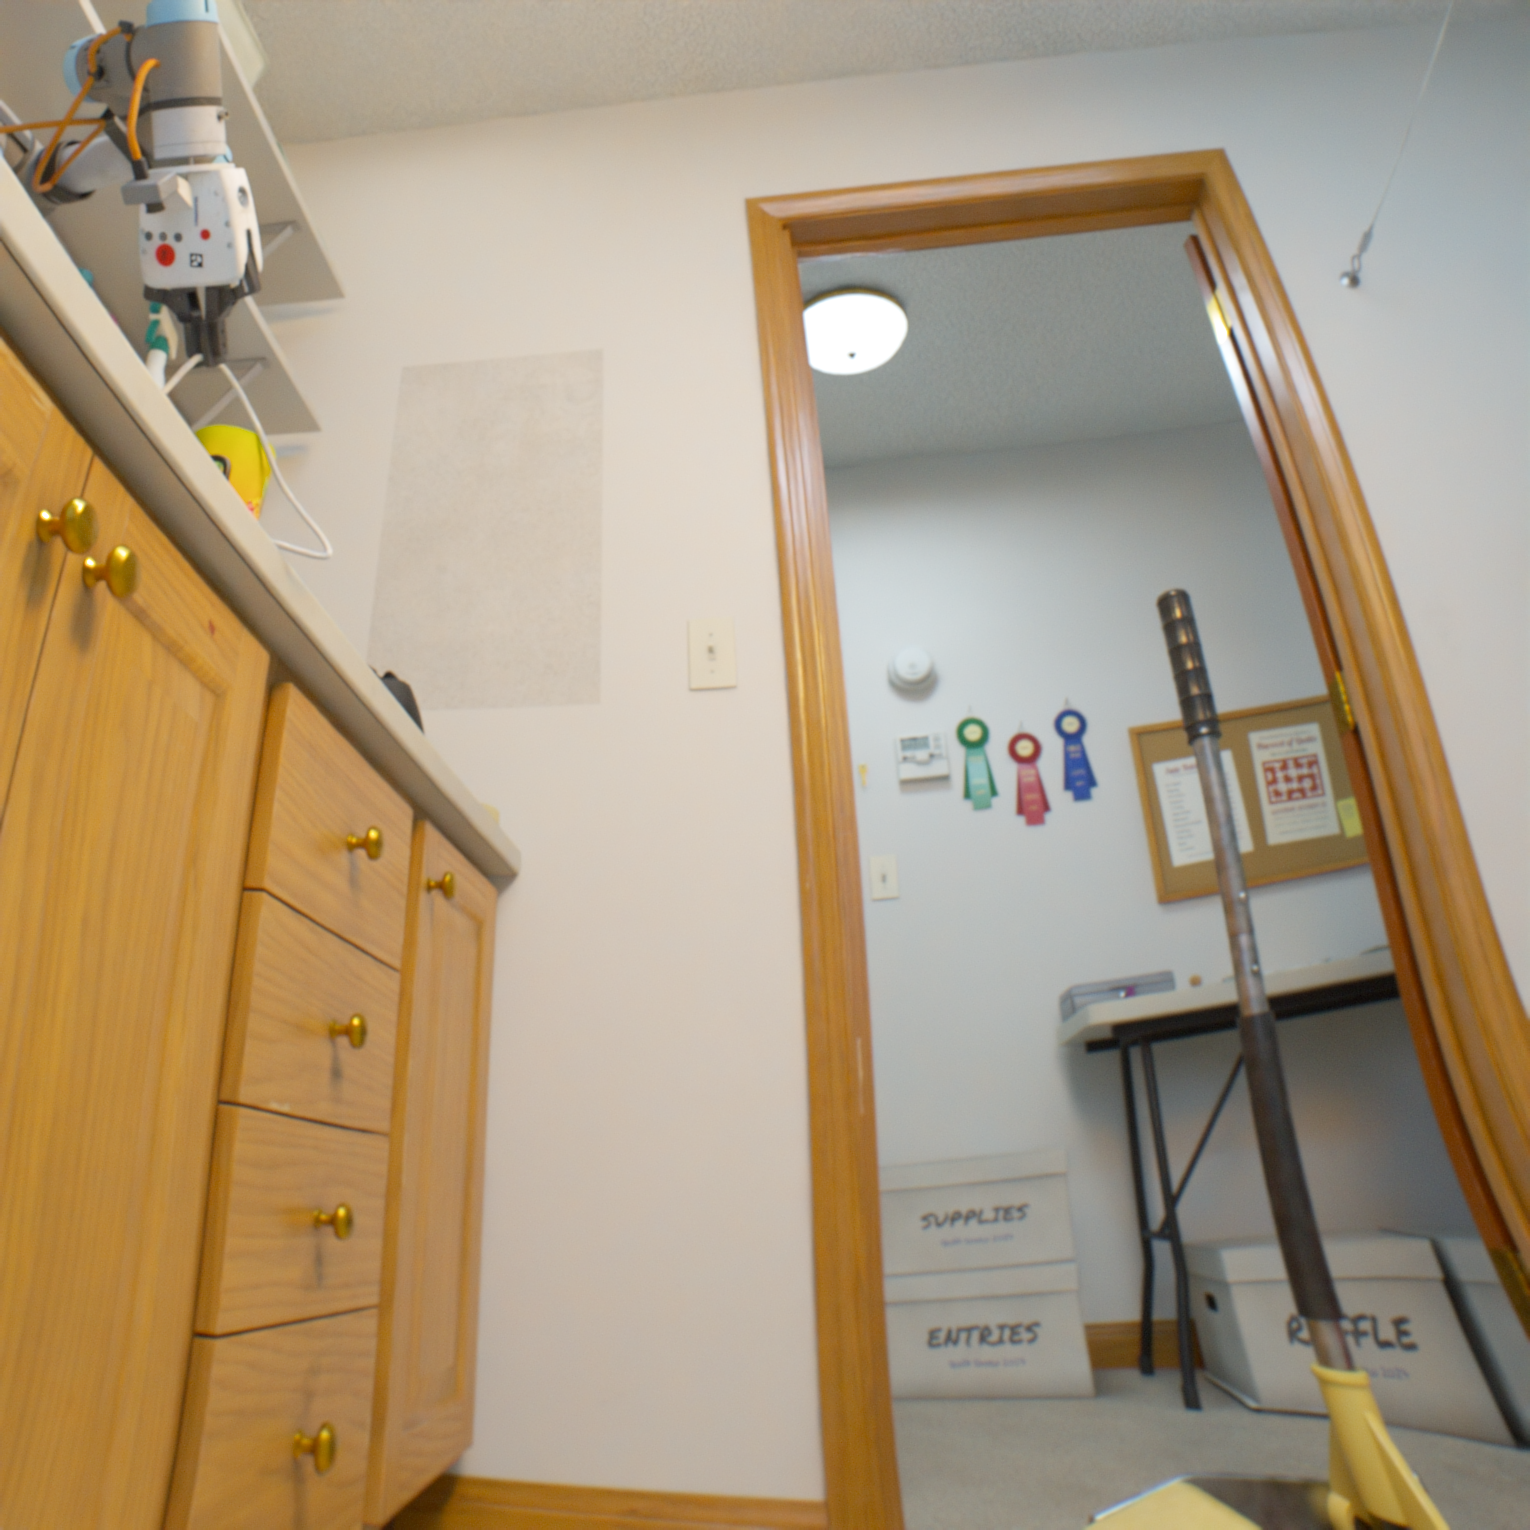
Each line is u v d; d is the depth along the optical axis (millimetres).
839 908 1515
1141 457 3500
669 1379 1148
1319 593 1803
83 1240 574
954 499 3543
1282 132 2261
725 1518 1044
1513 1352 1676
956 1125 2416
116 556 734
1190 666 1402
